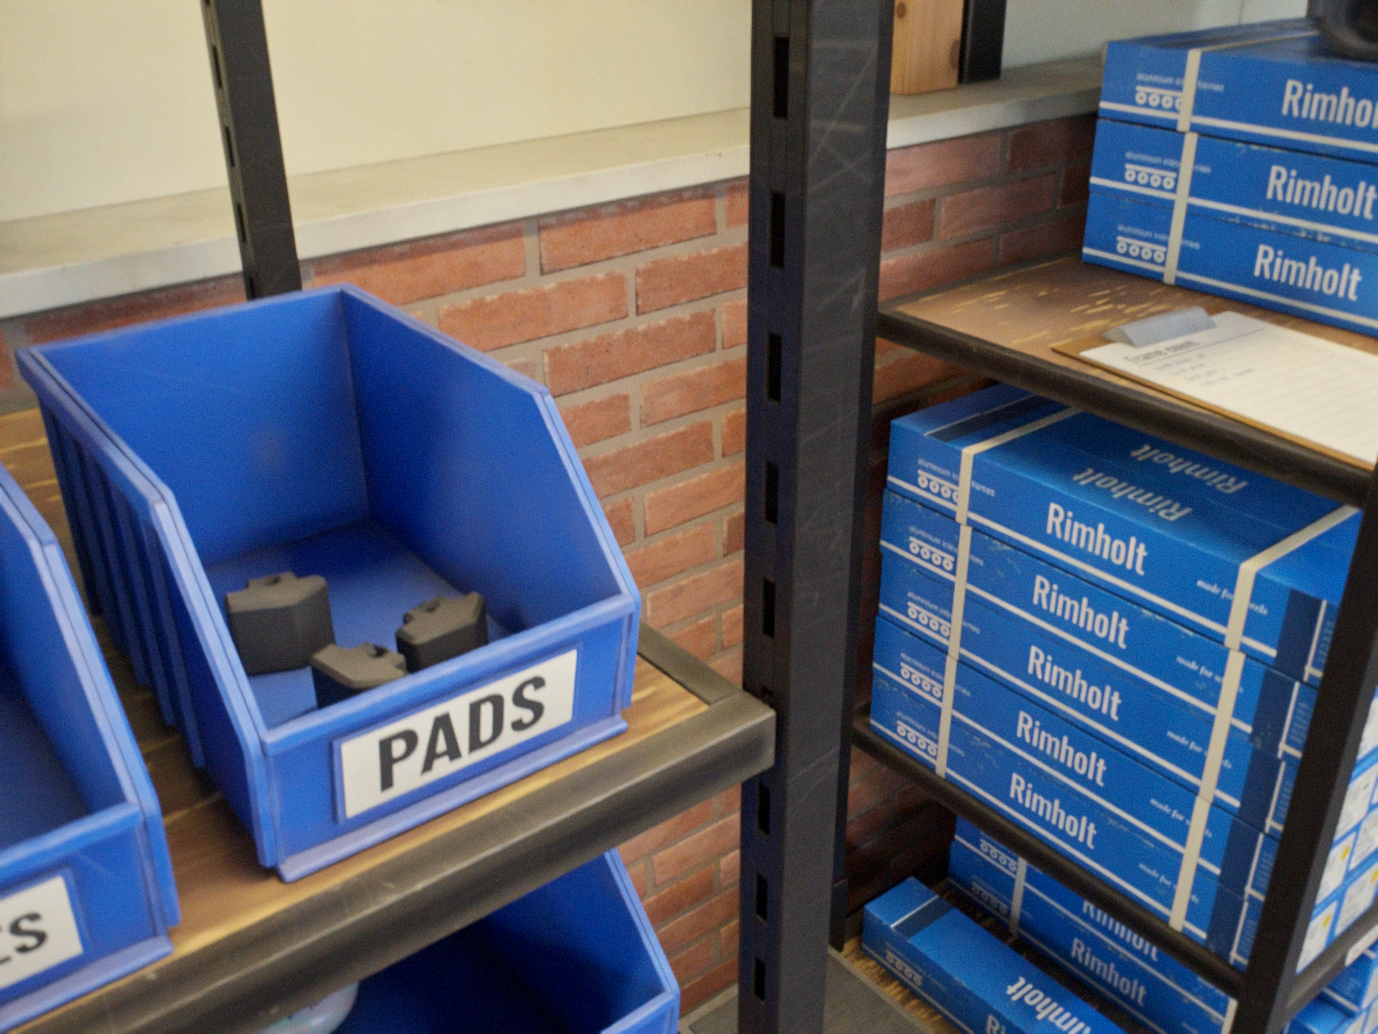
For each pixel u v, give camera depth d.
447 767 0.456
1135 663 1.148
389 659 0.482
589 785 0.475
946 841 2.043
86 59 1.035
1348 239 1.178
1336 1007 1.348
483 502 0.545
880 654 1.425
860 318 0.462
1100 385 1.084
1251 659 1.053
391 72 1.197
